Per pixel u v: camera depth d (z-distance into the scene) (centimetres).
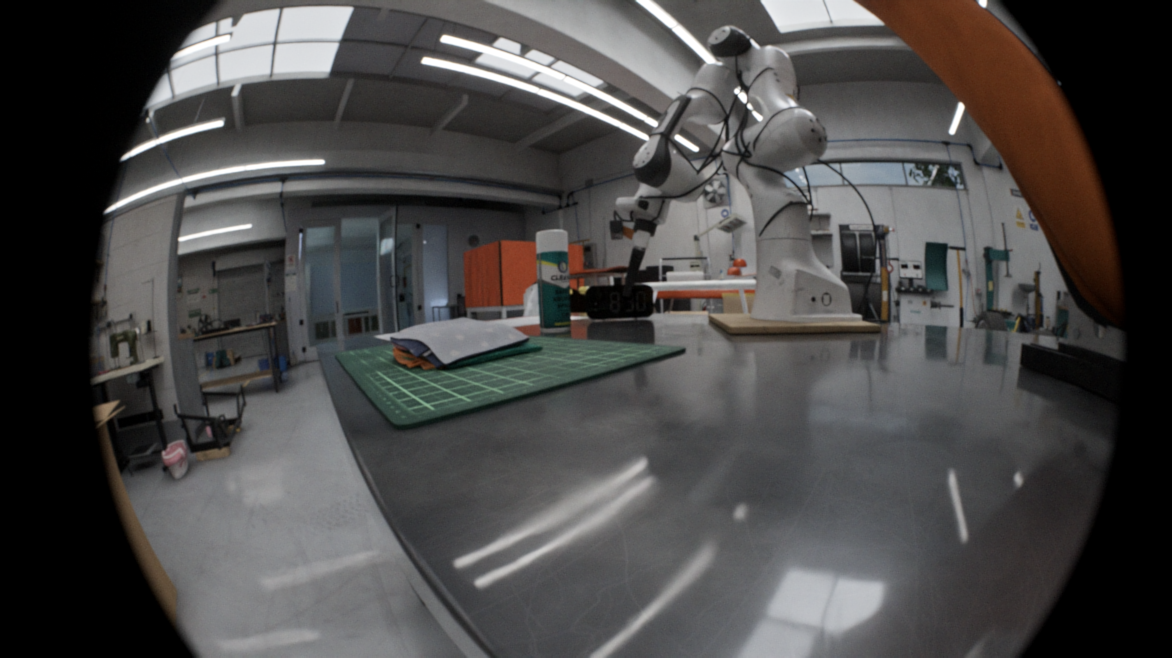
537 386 24.2
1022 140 7.3
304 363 498.0
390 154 481.2
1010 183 188.2
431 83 396.2
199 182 180.0
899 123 313.5
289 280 466.7
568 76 303.2
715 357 33.3
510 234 878.1
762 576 6.3
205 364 465.6
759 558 7.0
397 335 35.8
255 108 214.1
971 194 257.0
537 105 552.0
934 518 5.9
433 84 399.4
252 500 89.4
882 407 15.4
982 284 274.0
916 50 17.5
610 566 7.4
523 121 589.9
